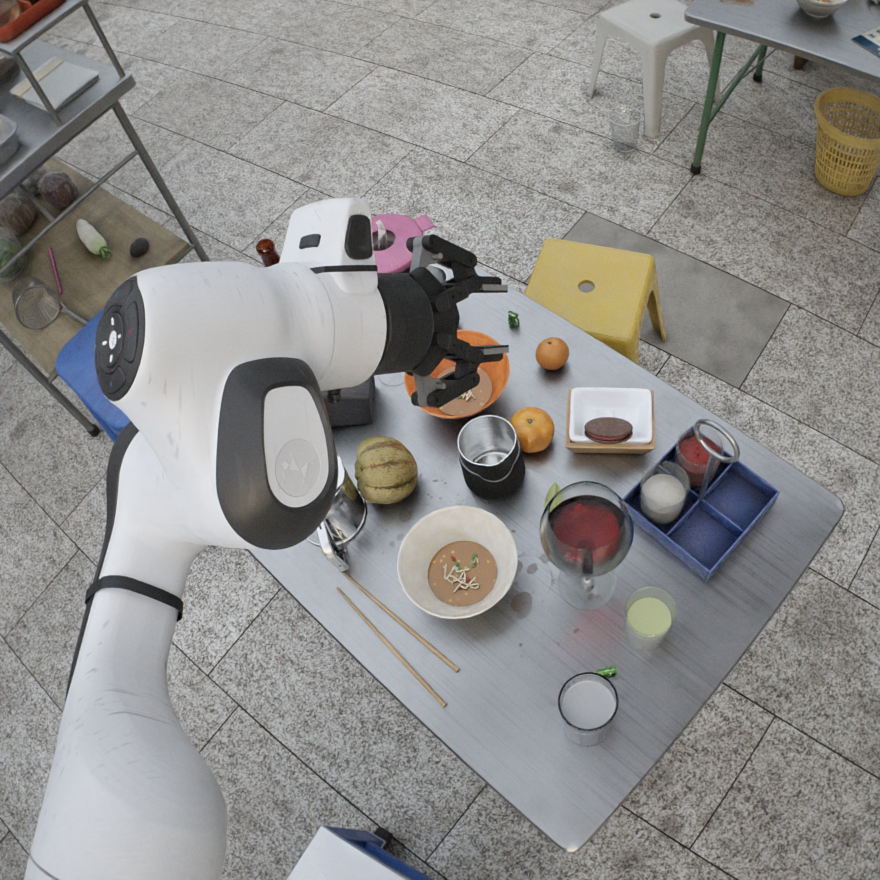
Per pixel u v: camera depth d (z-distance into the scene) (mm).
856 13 1552
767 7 1596
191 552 527
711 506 1000
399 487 1062
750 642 933
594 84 2241
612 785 878
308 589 1073
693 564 975
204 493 428
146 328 396
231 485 422
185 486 435
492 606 1018
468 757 925
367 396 1124
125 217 1955
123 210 1972
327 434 457
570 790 884
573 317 1502
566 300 1526
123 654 467
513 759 915
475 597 1009
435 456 1144
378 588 1057
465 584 1017
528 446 1088
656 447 1091
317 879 1027
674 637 955
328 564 1087
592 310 1503
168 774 386
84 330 1525
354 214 502
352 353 501
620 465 1087
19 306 1865
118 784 365
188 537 482
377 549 1086
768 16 1576
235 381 425
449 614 966
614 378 1158
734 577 978
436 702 966
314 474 452
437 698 963
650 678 935
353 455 1169
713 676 921
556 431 1131
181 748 418
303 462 446
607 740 907
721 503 1028
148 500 479
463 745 934
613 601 993
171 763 395
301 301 470
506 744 926
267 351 447
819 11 1520
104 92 1414
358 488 1097
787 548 983
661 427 1105
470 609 981
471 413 1091
